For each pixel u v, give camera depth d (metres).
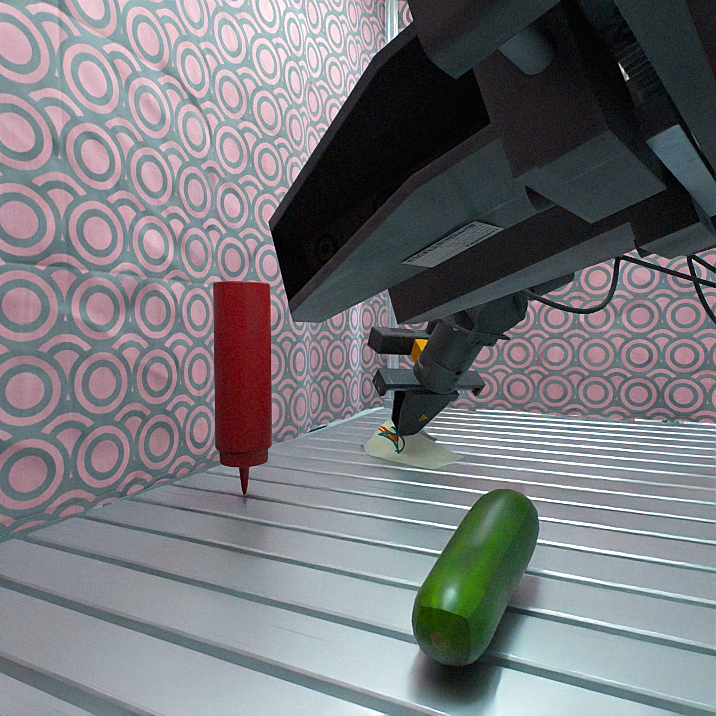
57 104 0.454
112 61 0.502
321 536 0.418
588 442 0.757
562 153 0.066
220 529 0.434
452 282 0.156
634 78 0.100
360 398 1.044
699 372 0.907
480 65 0.073
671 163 0.098
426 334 0.676
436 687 0.241
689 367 0.915
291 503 0.505
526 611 0.311
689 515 0.461
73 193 0.467
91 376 0.486
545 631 0.286
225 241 0.671
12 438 0.429
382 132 0.102
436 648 0.240
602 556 0.379
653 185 0.086
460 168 0.078
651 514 0.468
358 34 0.999
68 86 0.462
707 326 0.897
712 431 0.832
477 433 0.826
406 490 0.536
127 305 0.522
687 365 0.917
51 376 0.454
